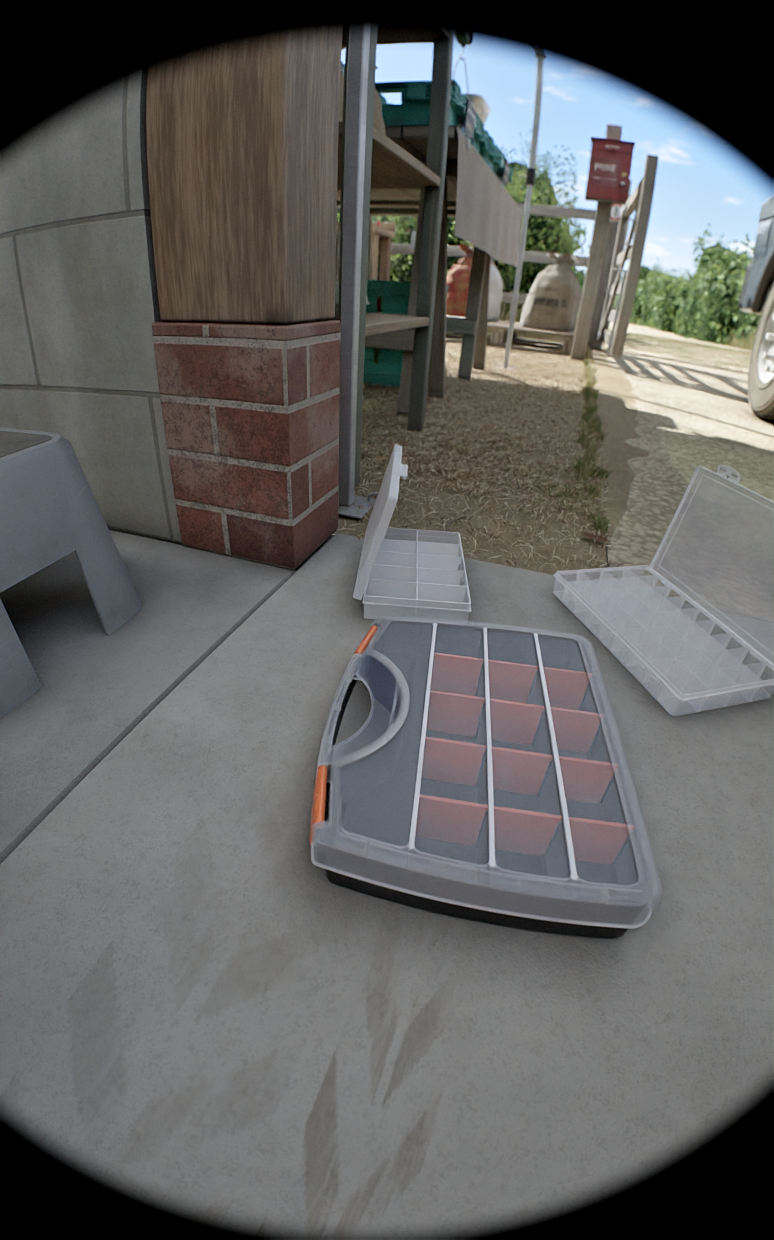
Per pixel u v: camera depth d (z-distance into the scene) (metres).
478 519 0.986
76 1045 0.277
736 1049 0.282
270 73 0.451
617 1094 0.268
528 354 3.616
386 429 1.504
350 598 0.716
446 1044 0.294
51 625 0.633
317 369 0.693
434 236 1.205
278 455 0.683
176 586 0.723
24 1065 0.262
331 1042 0.293
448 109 1.058
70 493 0.546
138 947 0.332
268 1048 0.288
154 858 0.388
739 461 1.497
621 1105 0.262
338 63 0.531
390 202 2.158
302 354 0.645
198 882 0.374
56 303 0.682
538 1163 0.239
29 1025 0.282
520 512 0.993
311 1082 0.274
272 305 0.589
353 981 0.324
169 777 0.453
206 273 0.592
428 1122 0.259
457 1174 0.236
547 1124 0.257
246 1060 0.282
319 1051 0.288
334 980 0.324
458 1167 0.240
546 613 0.706
